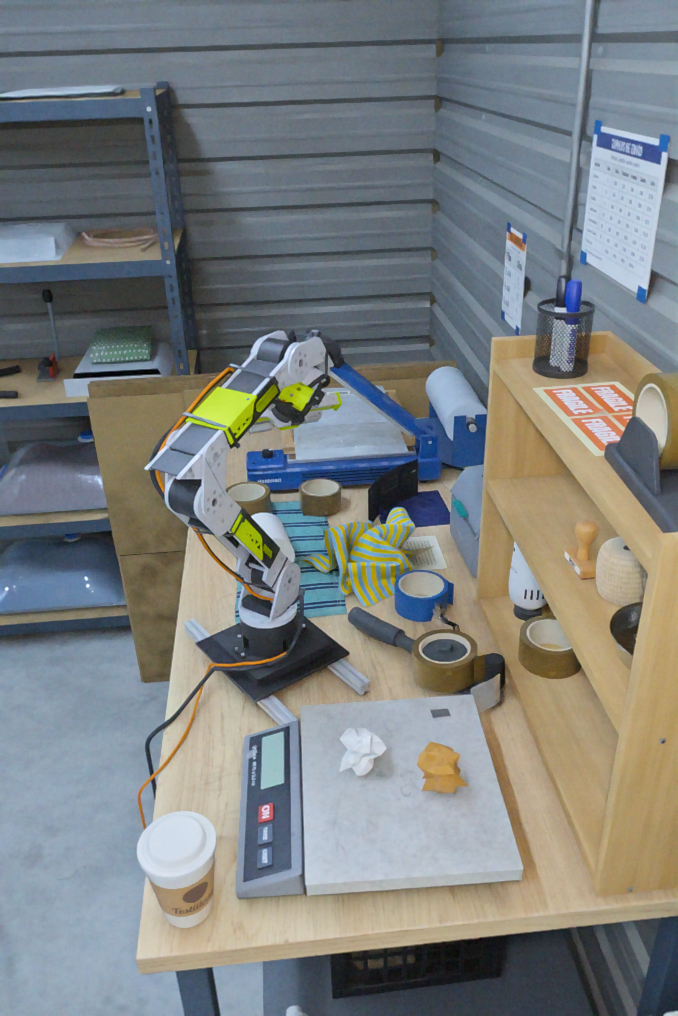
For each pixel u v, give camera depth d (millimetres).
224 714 1301
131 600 2553
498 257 2107
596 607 1083
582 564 1141
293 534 1768
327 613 1520
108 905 2025
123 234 2620
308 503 1819
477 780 1093
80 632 2976
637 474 903
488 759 1125
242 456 2115
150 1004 1812
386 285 2862
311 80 2535
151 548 2467
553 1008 1585
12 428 2976
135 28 2425
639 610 1024
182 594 1590
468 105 2239
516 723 1267
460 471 2009
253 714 1300
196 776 1192
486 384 2241
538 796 1145
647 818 948
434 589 1549
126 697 2672
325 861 991
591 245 1440
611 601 1079
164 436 1147
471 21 2117
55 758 2450
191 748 1240
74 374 2562
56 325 2822
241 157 2626
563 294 1203
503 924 992
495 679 1259
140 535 2441
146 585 2531
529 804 1133
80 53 2455
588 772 1156
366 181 2693
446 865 982
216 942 971
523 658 1346
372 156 2676
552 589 1121
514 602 1446
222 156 2614
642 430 886
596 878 1005
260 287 2821
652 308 1237
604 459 986
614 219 1339
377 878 970
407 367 2307
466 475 1679
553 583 1133
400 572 1564
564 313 1173
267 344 1206
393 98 2591
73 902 2034
